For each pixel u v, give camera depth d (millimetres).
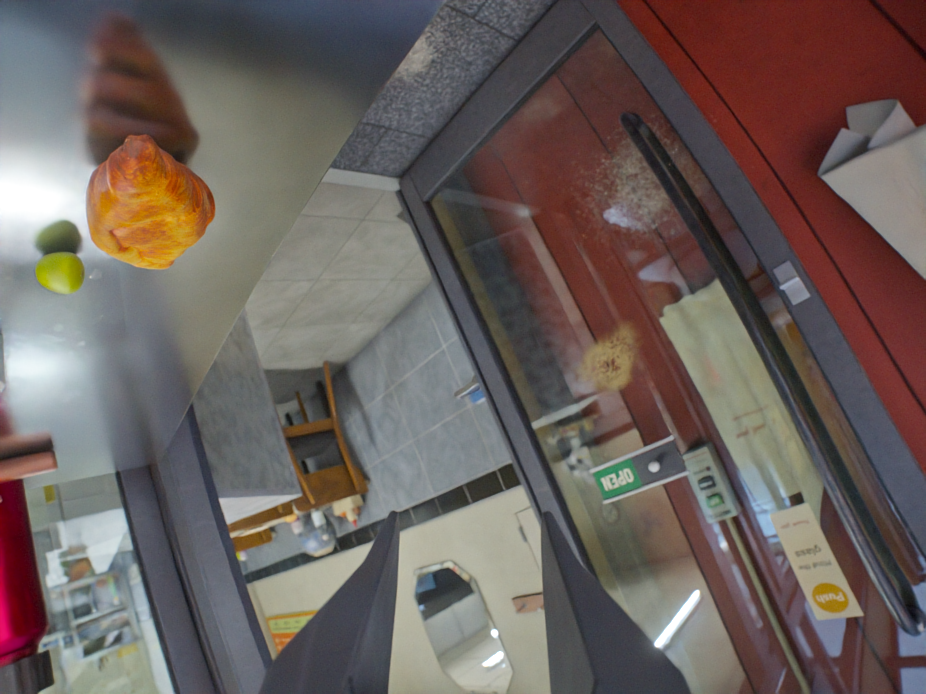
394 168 1625
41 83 184
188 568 747
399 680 3221
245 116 247
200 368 503
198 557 700
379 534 162
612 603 130
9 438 463
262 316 2201
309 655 115
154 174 196
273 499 1331
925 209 704
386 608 151
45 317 321
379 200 1760
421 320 2645
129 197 200
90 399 462
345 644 119
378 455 3053
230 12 191
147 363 446
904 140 694
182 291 368
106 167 193
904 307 860
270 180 300
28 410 428
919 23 803
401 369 2806
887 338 885
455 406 2530
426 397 2680
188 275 353
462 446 2524
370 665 129
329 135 285
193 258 338
